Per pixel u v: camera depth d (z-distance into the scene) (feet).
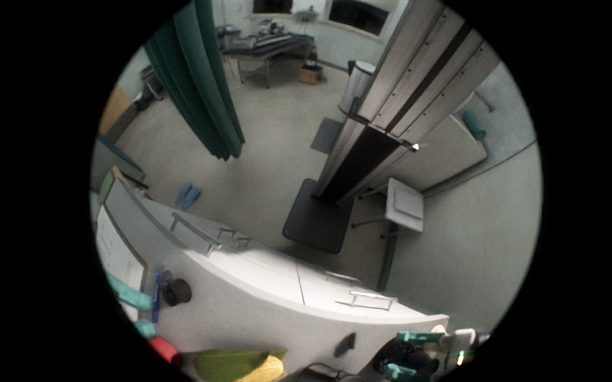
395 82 0.633
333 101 5.842
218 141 2.398
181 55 0.762
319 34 5.886
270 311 0.479
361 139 1.166
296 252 3.171
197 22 0.539
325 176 2.040
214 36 0.898
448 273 1.546
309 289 1.047
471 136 1.333
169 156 3.300
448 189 2.275
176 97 1.204
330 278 1.858
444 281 1.538
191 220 1.334
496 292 0.581
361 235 3.641
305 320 0.488
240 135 2.945
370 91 0.759
